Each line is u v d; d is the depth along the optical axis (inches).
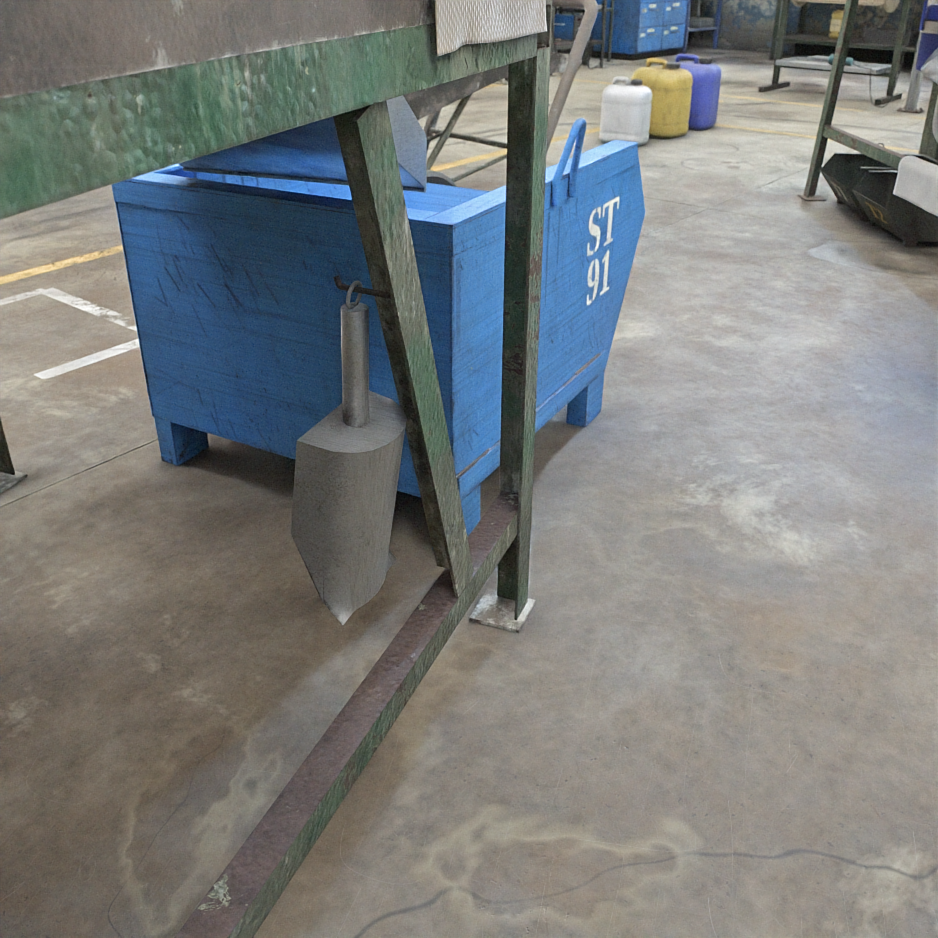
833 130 140.47
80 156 17.53
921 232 124.94
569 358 70.93
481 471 61.35
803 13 352.63
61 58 16.67
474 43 32.95
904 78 299.64
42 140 16.61
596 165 66.14
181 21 19.44
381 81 27.89
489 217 54.03
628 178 72.64
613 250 73.60
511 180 45.12
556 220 62.59
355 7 25.84
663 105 190.81
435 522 44.24
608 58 328.05
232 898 30.59
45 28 16.19
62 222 136.50
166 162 19.81
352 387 35.03
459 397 56.49
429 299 53.56
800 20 353.82
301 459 34.88
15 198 16.31
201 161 58.70
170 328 65.69
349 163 30.89
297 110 24.05
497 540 49.26
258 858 31.99
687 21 352.15
